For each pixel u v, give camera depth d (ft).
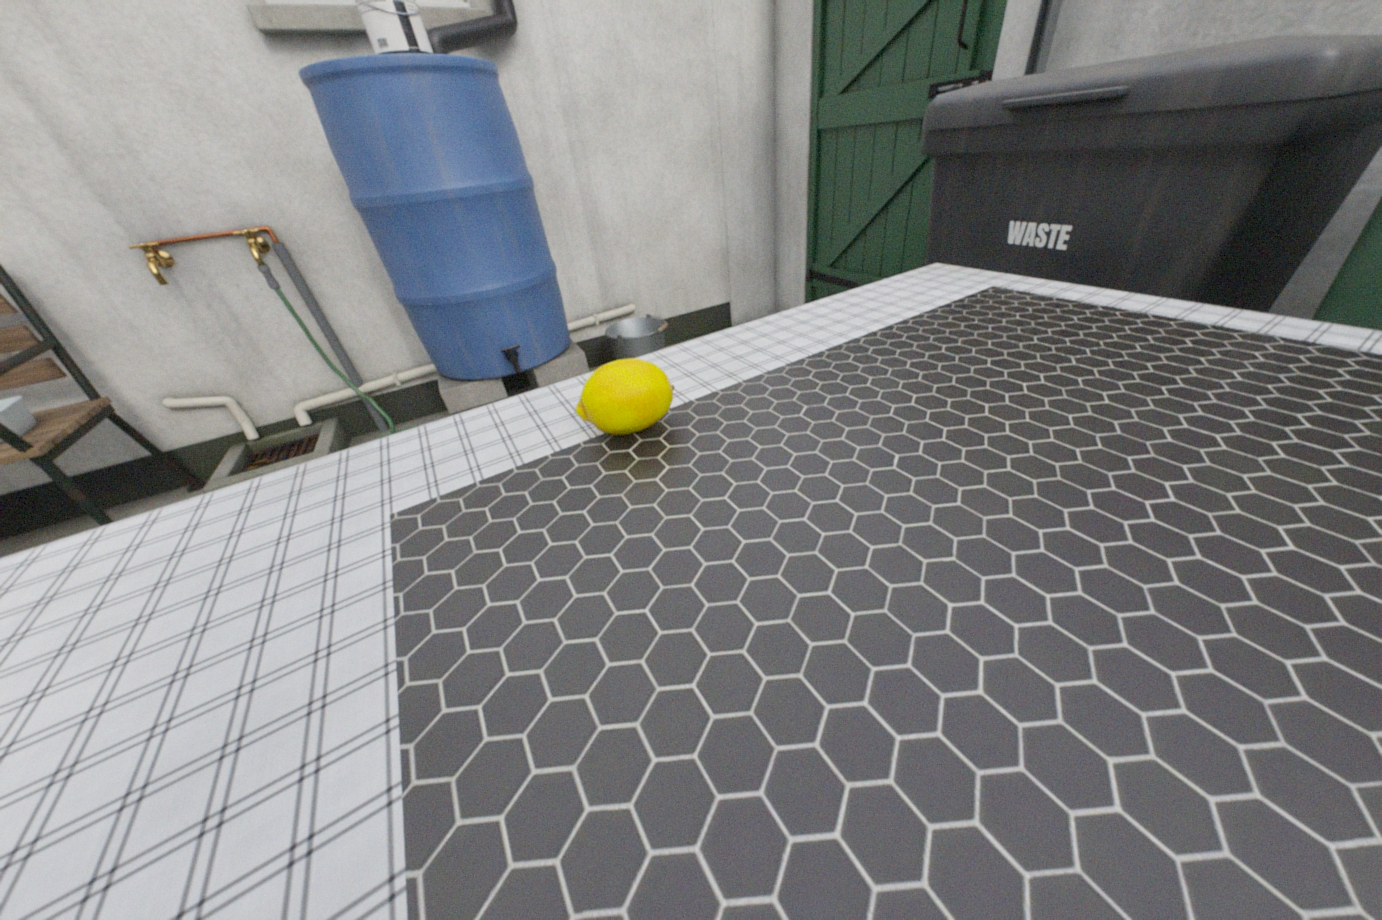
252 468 5.668
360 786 0.711
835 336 2.075
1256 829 0.578
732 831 0.622
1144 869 0.557
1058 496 1.100
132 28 4.340
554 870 0.605
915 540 1.024
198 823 0.688
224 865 0.642
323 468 1.511
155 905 0.613
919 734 0.700
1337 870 0.542
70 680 0.917
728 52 7.024
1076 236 2.667
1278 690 0.707
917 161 5.978
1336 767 0.622
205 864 0.645
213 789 0.726
